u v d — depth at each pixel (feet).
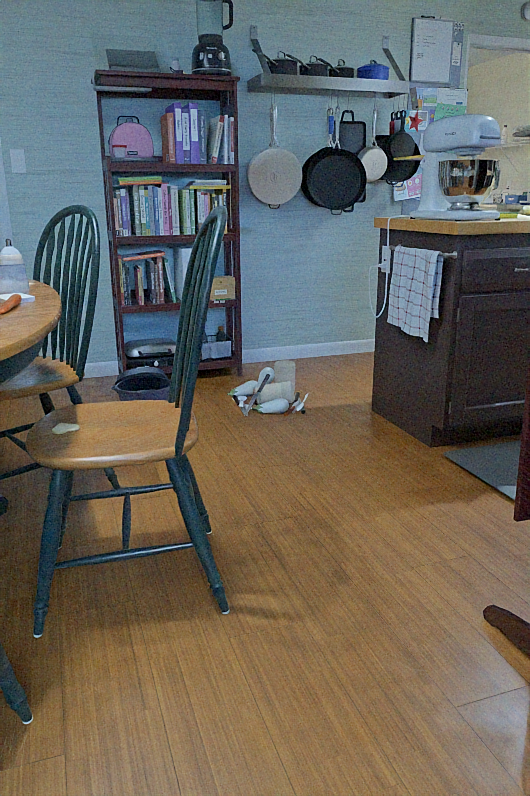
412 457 8.376
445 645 4.876
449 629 5.056
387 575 5.782
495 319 8.055
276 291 12.980
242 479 7.767
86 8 10.472
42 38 10.395
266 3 11.340
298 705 4.314
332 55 11.976
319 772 3.809
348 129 12.424
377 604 5.373
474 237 7.673
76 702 4.353
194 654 4.803
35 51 10.416
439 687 4.460
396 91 11.766
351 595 5.497
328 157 11.965
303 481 7.699
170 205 10.949
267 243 12.626
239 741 4.032
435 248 8.077
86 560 4.980
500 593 5.506
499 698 4.357
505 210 20.081
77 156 11.070
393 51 12.328
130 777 3.786
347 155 11.904
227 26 10.651
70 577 5.790
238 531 6.563
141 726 4.152
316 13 11.664
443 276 7.976
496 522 6.699
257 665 4.685
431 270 7.864
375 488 7.500
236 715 4.234
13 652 4.838
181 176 11.729
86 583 5.698
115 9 10.611
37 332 4.279
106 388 11.508
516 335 8.231
